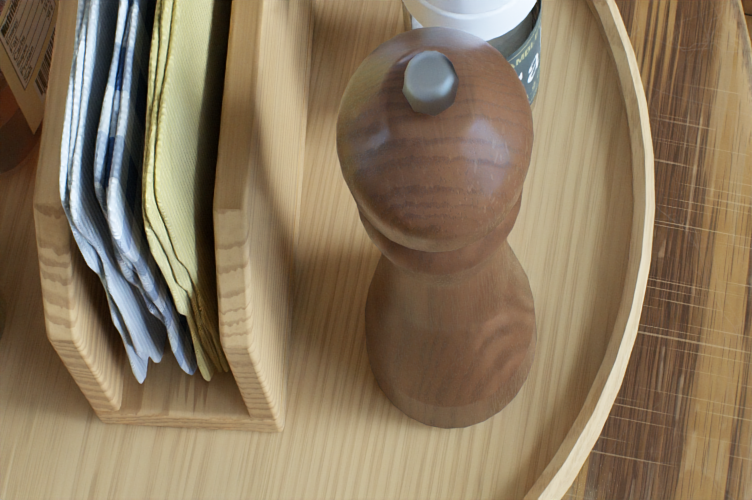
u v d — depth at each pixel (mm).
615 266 589
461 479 569
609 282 587
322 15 627
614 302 585
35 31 581
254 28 508
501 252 504
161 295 510
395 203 441
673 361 612
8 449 583
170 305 524
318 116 614
